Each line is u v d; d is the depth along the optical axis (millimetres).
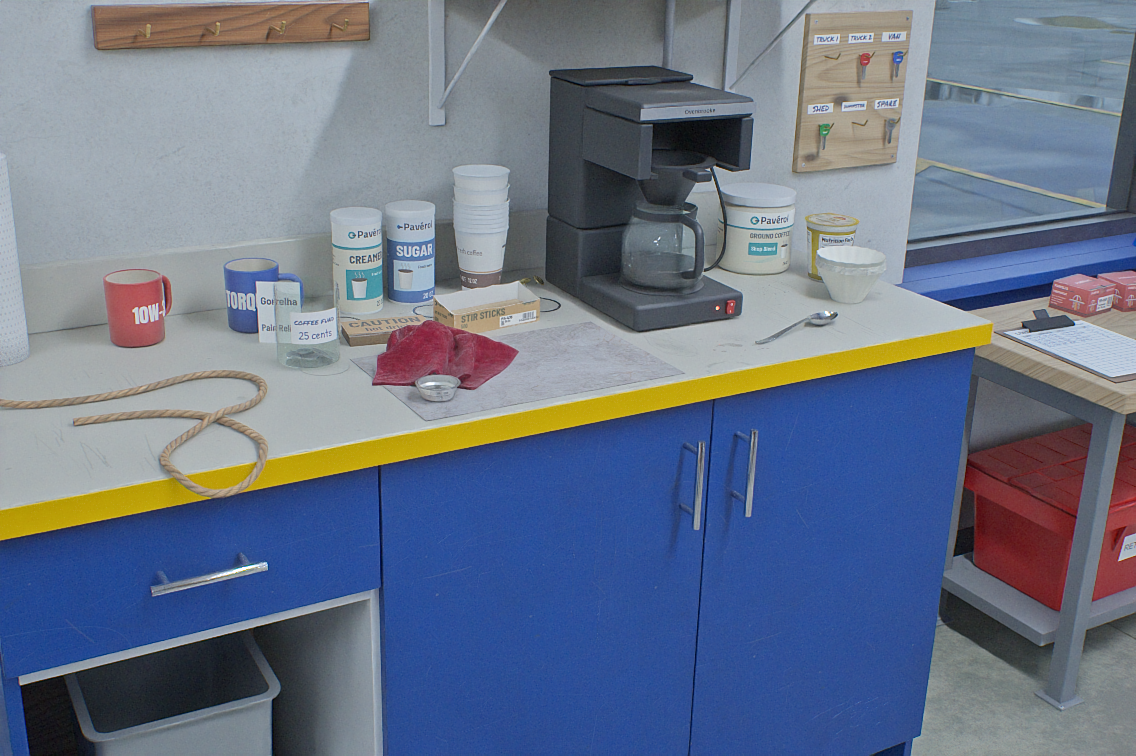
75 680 1838
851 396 2067
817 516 2113
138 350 1906
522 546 1834
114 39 1890
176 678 2116
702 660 2084
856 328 2090
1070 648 2676
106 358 1872
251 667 1918
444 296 2034
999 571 2931
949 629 2992
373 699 1812
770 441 2009
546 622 1899
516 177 2312
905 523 2227
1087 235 3263
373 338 1953
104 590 1545
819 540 2133
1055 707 2713
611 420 1843
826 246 2291
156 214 2019
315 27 2030
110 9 1875
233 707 1789
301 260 2134
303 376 1826
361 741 1885
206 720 1790
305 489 1636
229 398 1743
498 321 2036
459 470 1741
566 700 1966
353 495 1673
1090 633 2992
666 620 2017
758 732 2206
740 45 2463
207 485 1543
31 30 1852
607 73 2127
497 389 1796
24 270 1924
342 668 1909
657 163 2112
